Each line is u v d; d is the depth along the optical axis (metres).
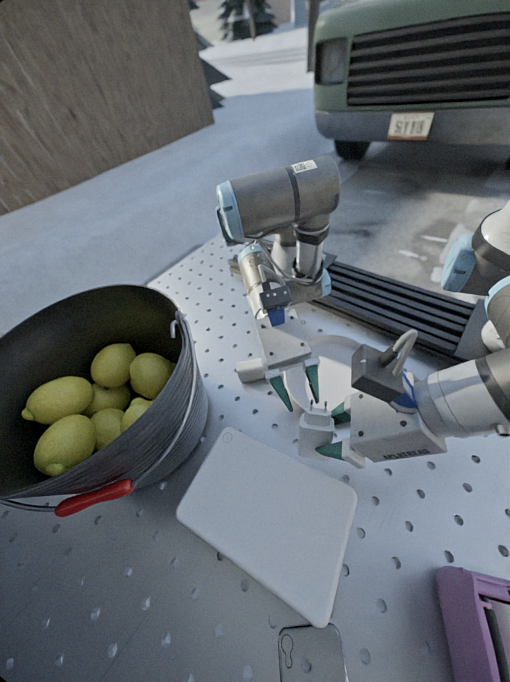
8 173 2.938
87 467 0.271
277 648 0.322
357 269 0.684
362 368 0.229
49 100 2.967
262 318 0.412
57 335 0.468
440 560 0.350
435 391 0.234
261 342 0.393
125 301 0.481
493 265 0.354
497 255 0.340
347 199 2.647
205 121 4.420
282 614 0.338
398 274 1.842
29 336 0.440
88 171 3.452
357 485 0.414
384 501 0.396
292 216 0.366
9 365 0.422
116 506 0.443
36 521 0.447
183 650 0.332
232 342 0.637
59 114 3.063
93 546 0.412
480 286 0.386
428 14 1.707
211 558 0.382
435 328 0.561
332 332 0.615
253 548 0.308
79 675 0.332
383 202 2.509
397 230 2.183
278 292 0.342
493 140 1.942
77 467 0.262
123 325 0.514
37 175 3.111
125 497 0.449
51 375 0.473
